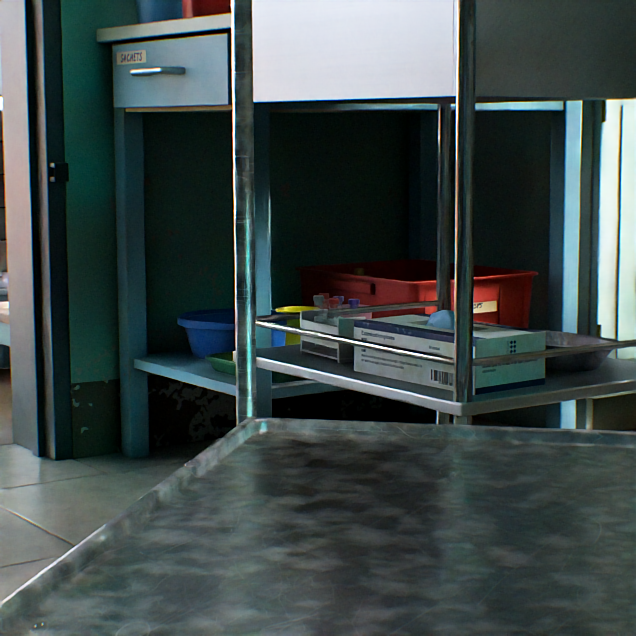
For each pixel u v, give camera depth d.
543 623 1.011
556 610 1.038
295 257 2.830
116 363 2.638
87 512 2.246
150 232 2.648
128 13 2.577
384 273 2.856
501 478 1.426
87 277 2.588
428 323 1.949
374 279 2.539
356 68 1.895
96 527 2.162
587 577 1.113
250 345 1.639
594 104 2.641
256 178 2.216
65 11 2.511
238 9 1.589
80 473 2.500
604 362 2.059
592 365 1.976
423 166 2.900
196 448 2.690
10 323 2.705
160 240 2.661
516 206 2.822
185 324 2.547
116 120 2.544
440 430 1.603
